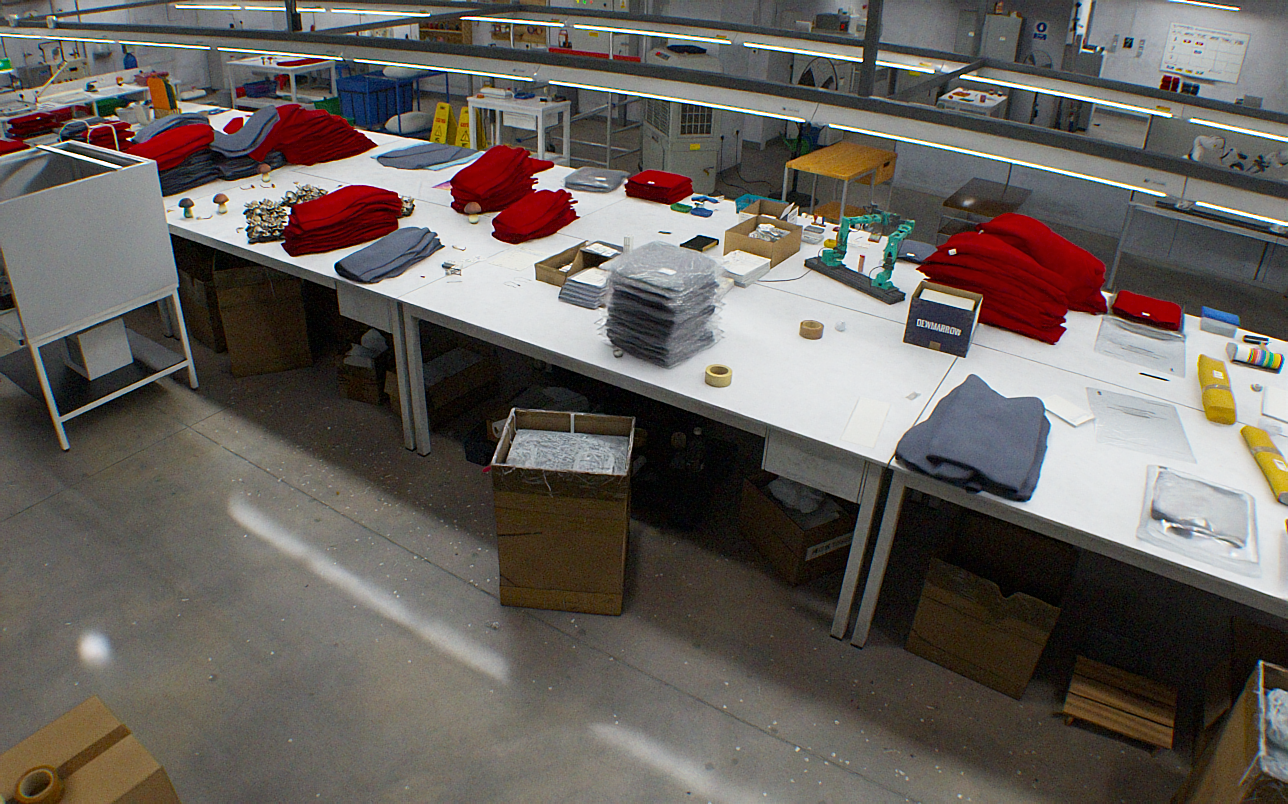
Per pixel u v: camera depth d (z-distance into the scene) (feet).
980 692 10.387
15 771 6.188
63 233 13.235
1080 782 9.120
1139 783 9.056
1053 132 8.367
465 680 10.487
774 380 11.323
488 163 17.247
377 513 13.364
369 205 15.364
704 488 13.397
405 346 13.968
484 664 10.735
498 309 13.056
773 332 12.608
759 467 14.776
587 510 10.712
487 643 11.056
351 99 34.962
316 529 12.952
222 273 15.906
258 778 9.020
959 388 10.273
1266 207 7.294
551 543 11.039
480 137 32.001
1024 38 37.709
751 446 15.348
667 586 12.119
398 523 13.167
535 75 11.424
